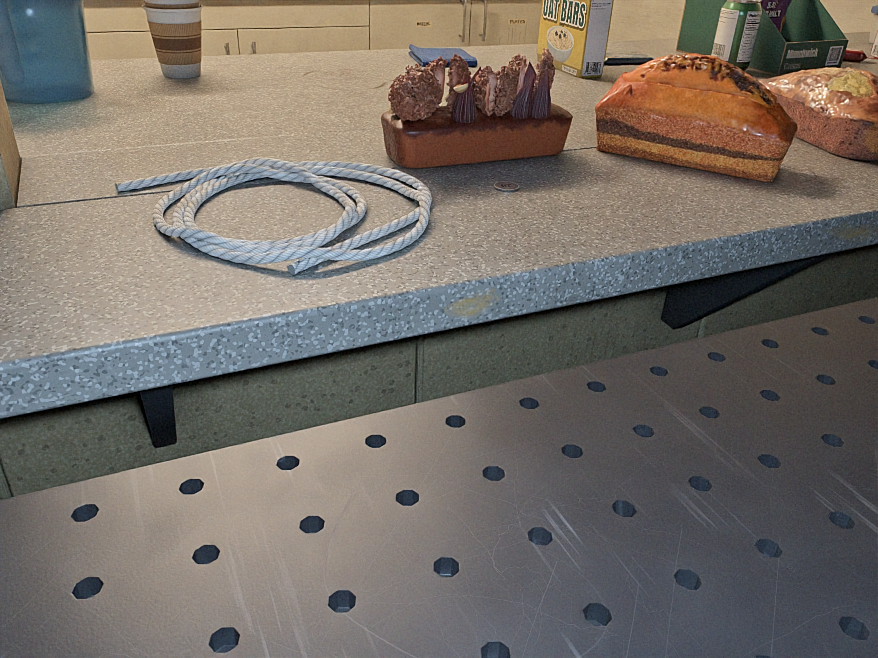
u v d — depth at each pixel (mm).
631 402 465
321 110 922
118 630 307
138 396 738
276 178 683
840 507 390
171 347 445
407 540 357
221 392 776
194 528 358
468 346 893
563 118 764
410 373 874
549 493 390
